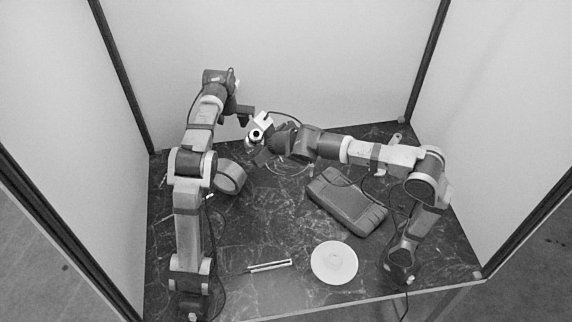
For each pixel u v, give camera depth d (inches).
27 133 23.42
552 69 31.57
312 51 46.74
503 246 39.18
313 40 45.63
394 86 53.20
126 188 41.62
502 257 39.78
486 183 41.87
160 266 44.74
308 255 45.56
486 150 41.13
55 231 24.43
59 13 30.50
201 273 37.44
